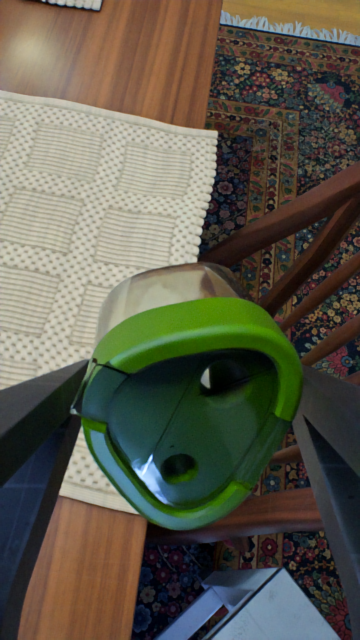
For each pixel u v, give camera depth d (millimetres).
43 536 115
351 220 679
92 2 745
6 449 92
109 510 459
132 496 123
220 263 899
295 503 494
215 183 1572
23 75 678
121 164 624
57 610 423
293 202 715
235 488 126
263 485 1200
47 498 115
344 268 666
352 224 686
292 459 650
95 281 552
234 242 825
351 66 1854
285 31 1905
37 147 625
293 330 1381
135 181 616
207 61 721
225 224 1510
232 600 801
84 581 434
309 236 1518
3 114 640
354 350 1370
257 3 1969
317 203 672
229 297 129
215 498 128
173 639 876
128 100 676
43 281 548
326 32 1918
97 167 621
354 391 114
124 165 625
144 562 1109
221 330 111
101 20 738
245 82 1773
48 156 621
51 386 118
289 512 496
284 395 118
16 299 537
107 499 457
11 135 628
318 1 2006
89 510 458
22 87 669
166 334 112
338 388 117
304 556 1142
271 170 1613
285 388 117
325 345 689
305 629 565
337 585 1123
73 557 441
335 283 687
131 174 621
